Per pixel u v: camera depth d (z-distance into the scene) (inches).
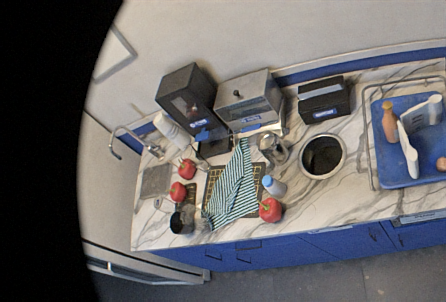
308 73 44.10
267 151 38.50
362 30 39.07
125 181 40.72
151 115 38.48
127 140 41.29
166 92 30.79
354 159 43.32
